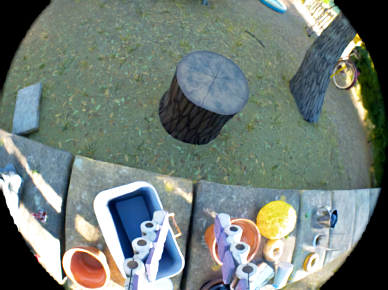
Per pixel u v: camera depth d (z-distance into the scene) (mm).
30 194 329
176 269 287
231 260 96
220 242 124
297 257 505
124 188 314
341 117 2319
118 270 350
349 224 667
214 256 329
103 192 296
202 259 426
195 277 400
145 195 387
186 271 429
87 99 1178
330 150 1873
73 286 275
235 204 510
